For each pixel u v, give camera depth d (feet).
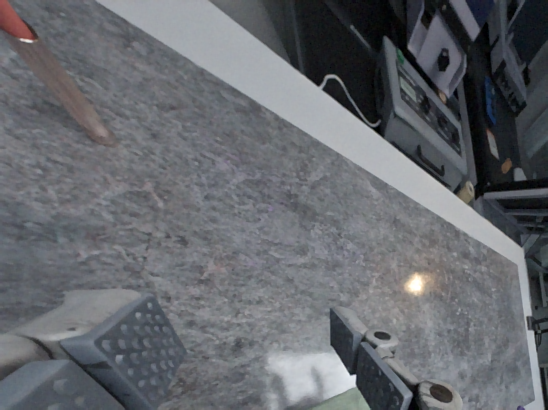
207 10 0.636
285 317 0.699
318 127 0.843
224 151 0.631
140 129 0.522
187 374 0.537
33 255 0.413
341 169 0.893
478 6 1.443
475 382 1.441
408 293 1.091
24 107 0.421
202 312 0.566
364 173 0.972
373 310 0.936
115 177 0.489
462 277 1.454
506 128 4.100
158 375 0.167
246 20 1.353
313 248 0.782
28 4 0.435
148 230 0.516
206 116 0.610
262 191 0.688
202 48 0.620
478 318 1.548
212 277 0.586
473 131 3.410
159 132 0.544
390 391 0.173
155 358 0.166
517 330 2.025
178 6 0.593
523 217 3.886
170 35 0.576
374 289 0.950
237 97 0.666
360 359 0.227
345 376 0.820
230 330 0.602
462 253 1.483
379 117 1.684
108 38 0.501
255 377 0.630
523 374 2.024
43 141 0.432
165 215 0.537
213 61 0.635
